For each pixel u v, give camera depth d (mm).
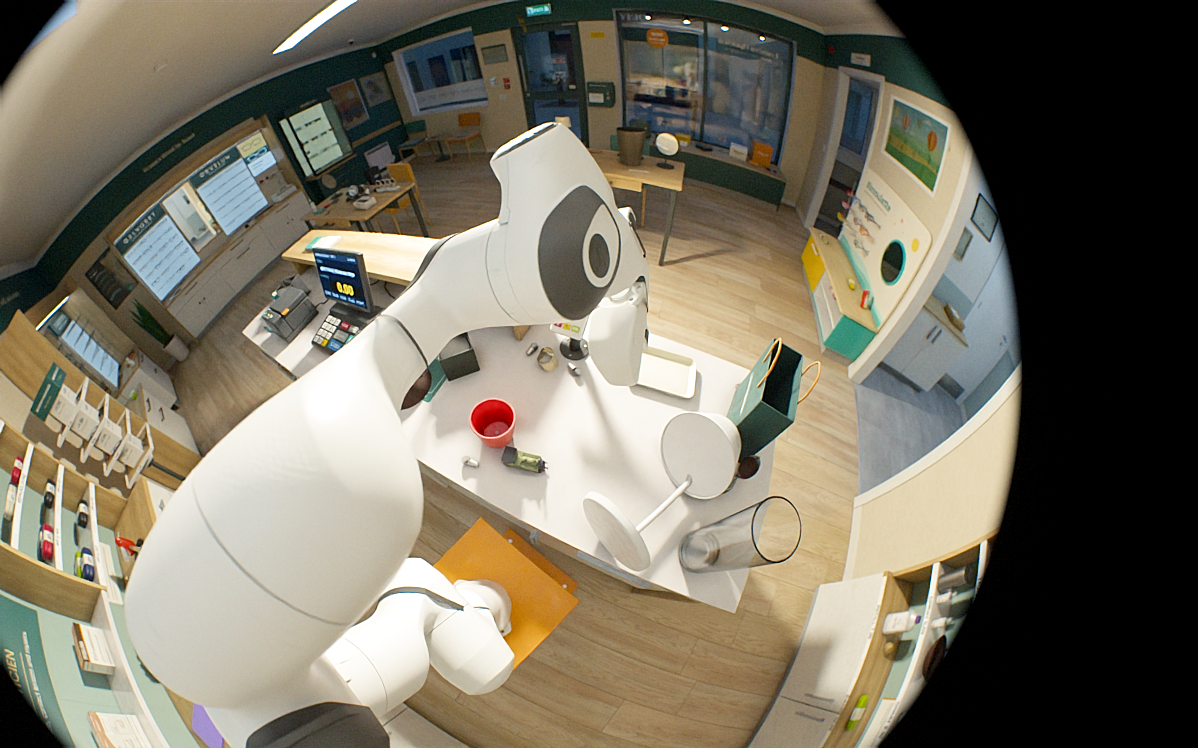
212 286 3359
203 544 77
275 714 81
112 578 634
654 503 604
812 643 519
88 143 747
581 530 615
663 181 1768
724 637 856
